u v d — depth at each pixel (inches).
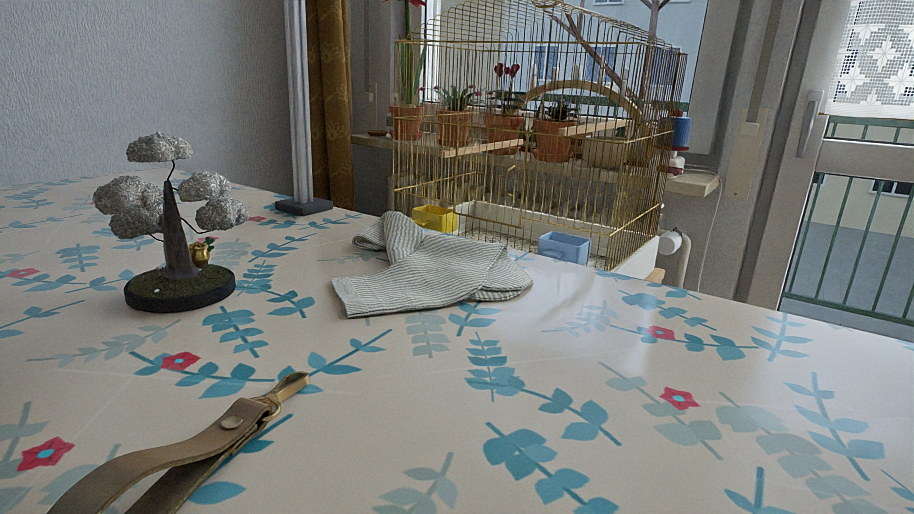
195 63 61.66
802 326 18.43
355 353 15.38
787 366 15.75
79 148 53.95
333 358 15.07
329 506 9.99
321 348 15.57
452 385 14.03
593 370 15.06
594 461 11.48
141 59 56.84
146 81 57.74
